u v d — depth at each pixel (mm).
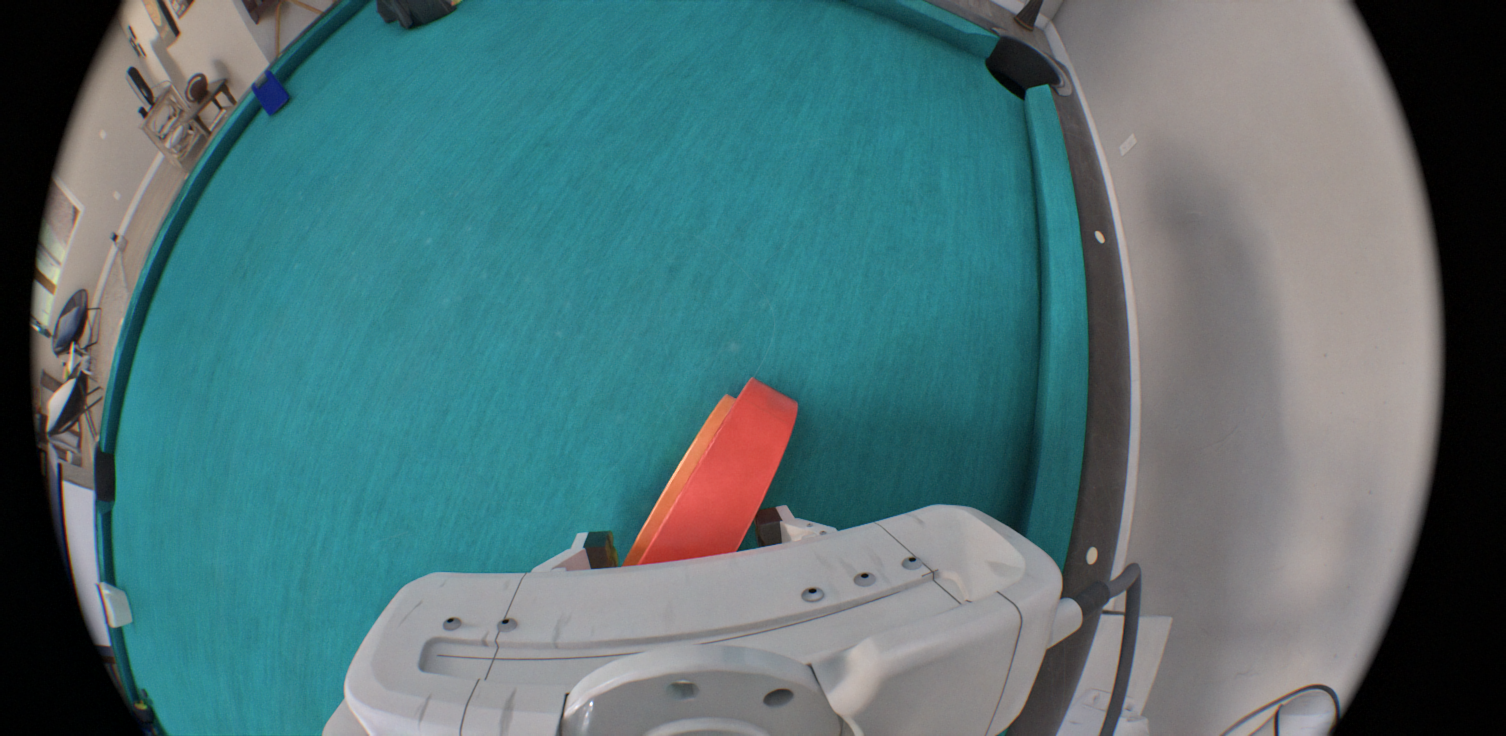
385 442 239
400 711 51
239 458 205
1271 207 507
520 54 376
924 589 96
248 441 213
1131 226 1233
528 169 321
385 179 309
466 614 92
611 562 159
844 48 417
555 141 333
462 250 291
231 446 206
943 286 319
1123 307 293
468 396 257
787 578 109
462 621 89
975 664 63
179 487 169
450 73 363
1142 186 1172
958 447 277
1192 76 790
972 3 2048
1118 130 1341
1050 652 193
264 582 176
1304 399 368
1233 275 684
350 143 323
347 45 398
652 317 288
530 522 237
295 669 155
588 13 410
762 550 127
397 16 384
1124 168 1297
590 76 365
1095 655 319
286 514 203
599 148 333
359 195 302
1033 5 1881
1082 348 269
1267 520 398
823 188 338
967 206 351
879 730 61
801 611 94
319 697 153
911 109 390
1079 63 1684
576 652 85
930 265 324
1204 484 659
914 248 327
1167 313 979
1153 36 985
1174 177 975
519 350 271
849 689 63
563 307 284
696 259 305
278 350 244
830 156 351
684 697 65
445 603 96
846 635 85
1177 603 583
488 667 75
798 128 359
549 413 260
